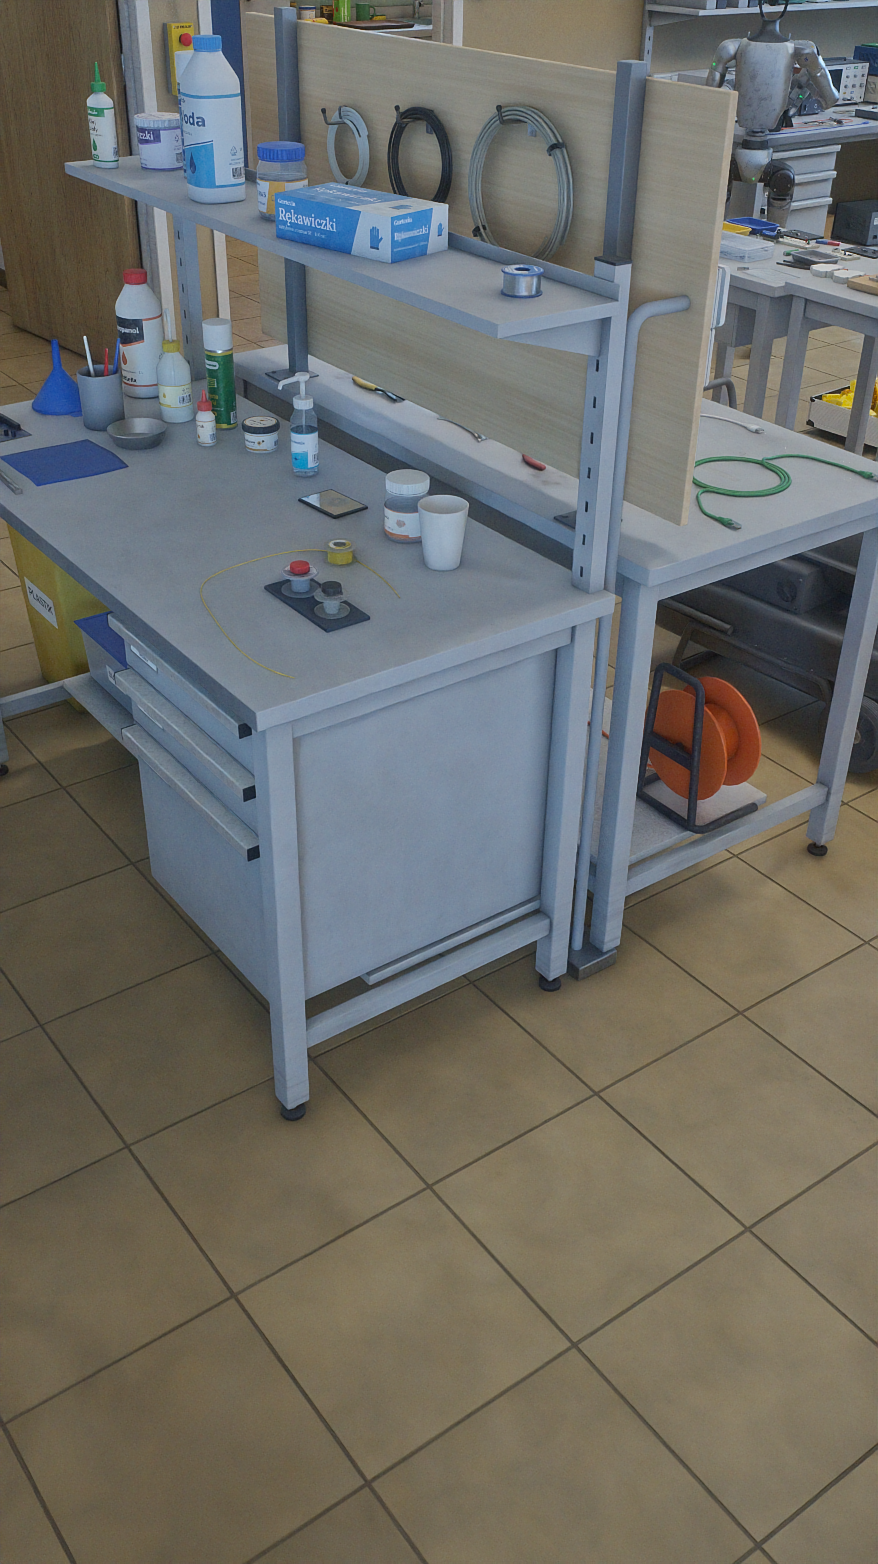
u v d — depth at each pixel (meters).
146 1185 2.106
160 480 2.420
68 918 2.632
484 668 2.020
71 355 5.583
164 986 2.477
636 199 1.995
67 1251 2.005
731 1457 1.760
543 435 2.322
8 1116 2.217
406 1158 2.157
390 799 2.080
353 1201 2.087
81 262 5.315
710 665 3.499
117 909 2.656
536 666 2.137
